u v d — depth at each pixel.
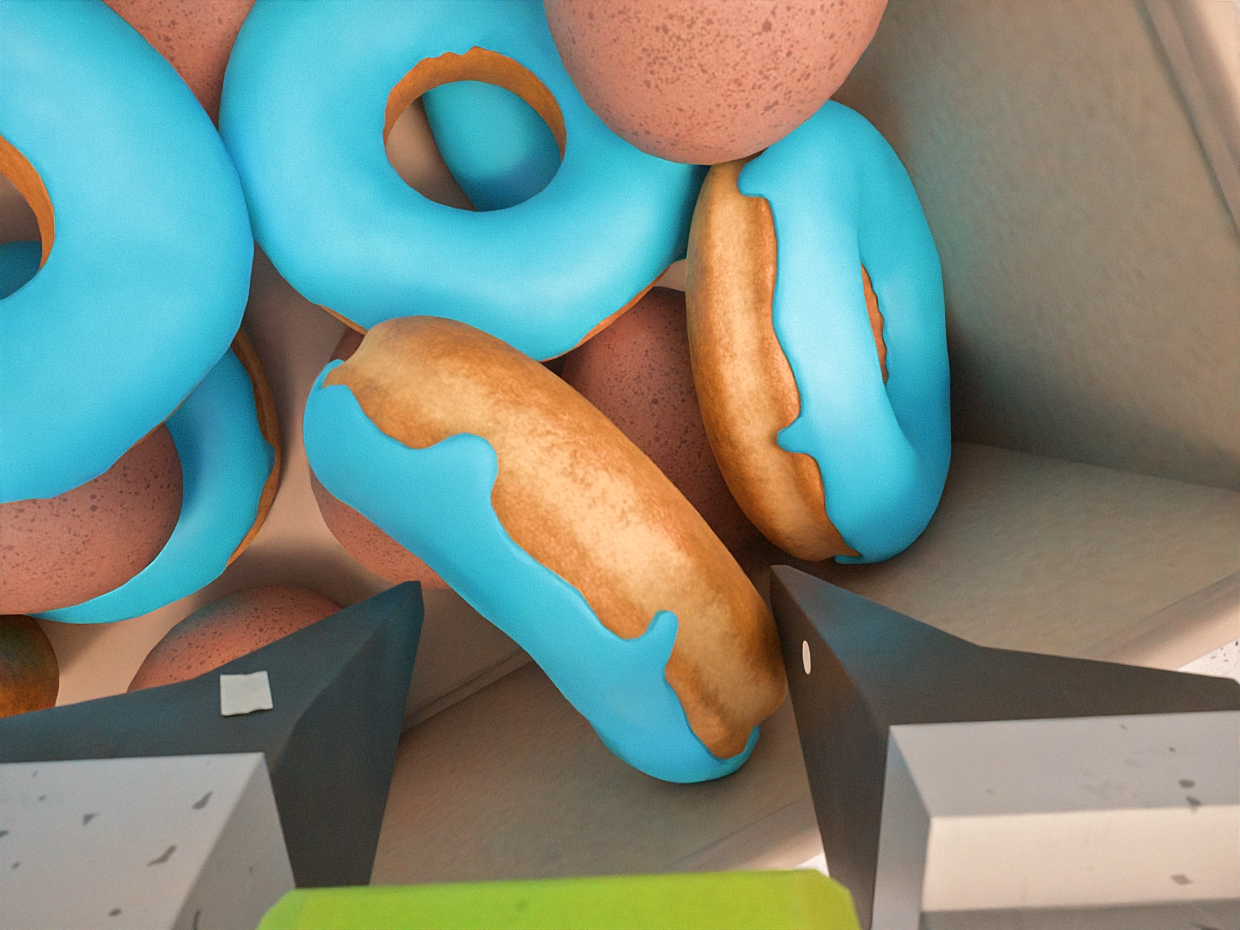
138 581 0.218
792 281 0.149
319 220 0.163
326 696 0.096
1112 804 0.070
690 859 0.126
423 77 0.184
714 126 0.139
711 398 0.160
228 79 0.169
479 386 0.115
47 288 0.140
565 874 0.139
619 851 0.138
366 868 0.107
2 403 0.130
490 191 0.214
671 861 0.130
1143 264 0.143
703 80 0.132
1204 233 0.128
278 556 0.254
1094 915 0.072
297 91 0.164
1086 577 0.146
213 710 0.091
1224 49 0.110
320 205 0.163
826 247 0.151
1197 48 0.113
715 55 0.129
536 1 0.173
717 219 0.159
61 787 0.076
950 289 0.210
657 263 0.176
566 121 0.181
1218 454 0.149
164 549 0.216
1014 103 0.152
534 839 0.156
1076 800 0.071
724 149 0.146
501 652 0.262
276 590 0.229
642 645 0.108
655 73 0.133
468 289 0.165
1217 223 0.125
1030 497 0.190
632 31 0.129
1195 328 0.139
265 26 0.165
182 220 0.150
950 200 0.189
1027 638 0.138
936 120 0.178
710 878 0.050
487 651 0.262
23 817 0.073
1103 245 0.150
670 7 0.125
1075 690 0.087
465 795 0.191
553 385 0.119
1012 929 0.071
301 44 0.164
